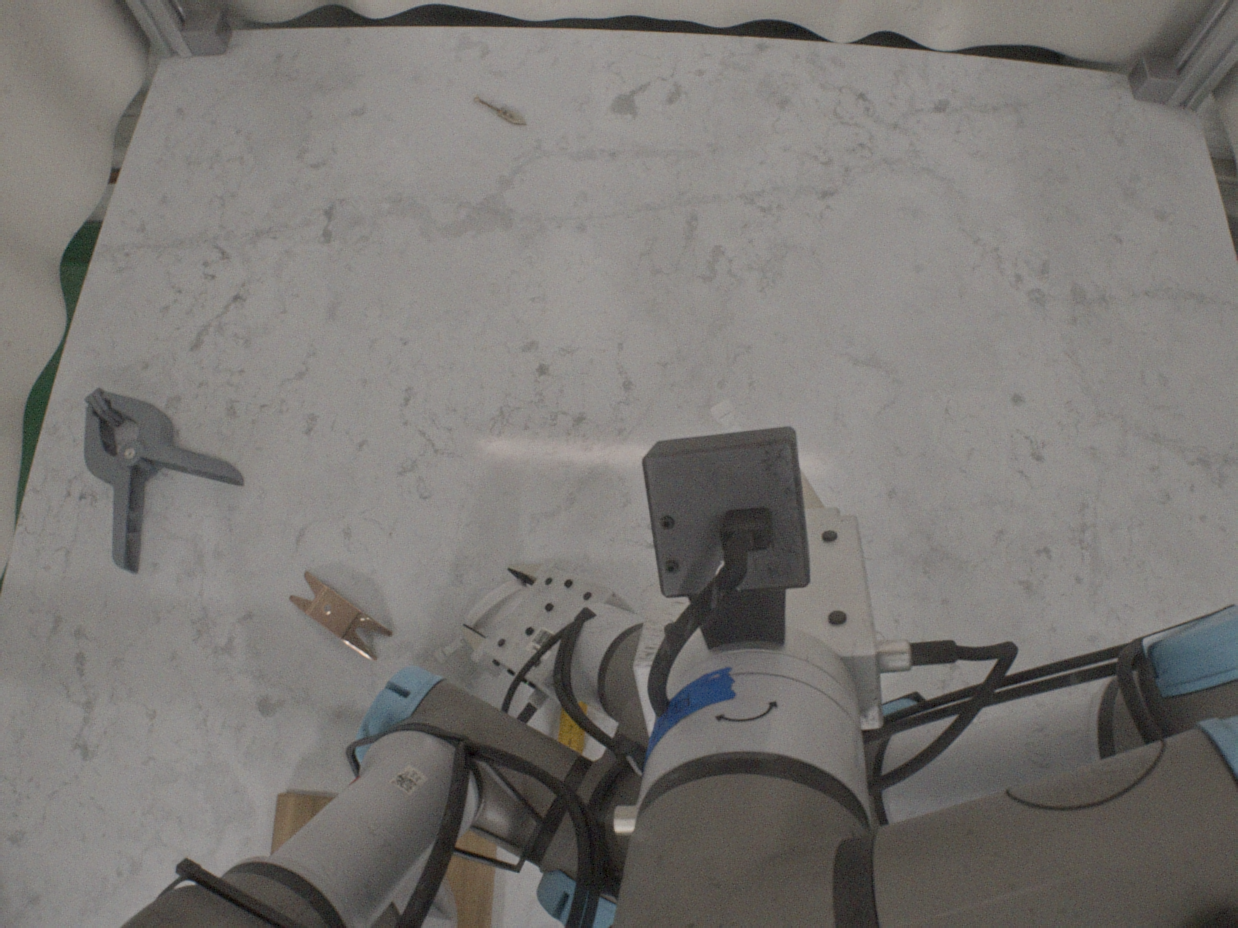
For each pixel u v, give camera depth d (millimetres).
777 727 217
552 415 758
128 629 696
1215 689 285
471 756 405
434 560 717
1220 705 284
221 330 784
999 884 141
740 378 770
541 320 787
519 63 885
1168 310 797
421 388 766
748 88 875
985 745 397
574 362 774
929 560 718
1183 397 767
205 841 643
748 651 248
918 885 149
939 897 145
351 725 674
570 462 744
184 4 861
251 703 678
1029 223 826
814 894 159
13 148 705
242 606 703
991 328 788
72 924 619
